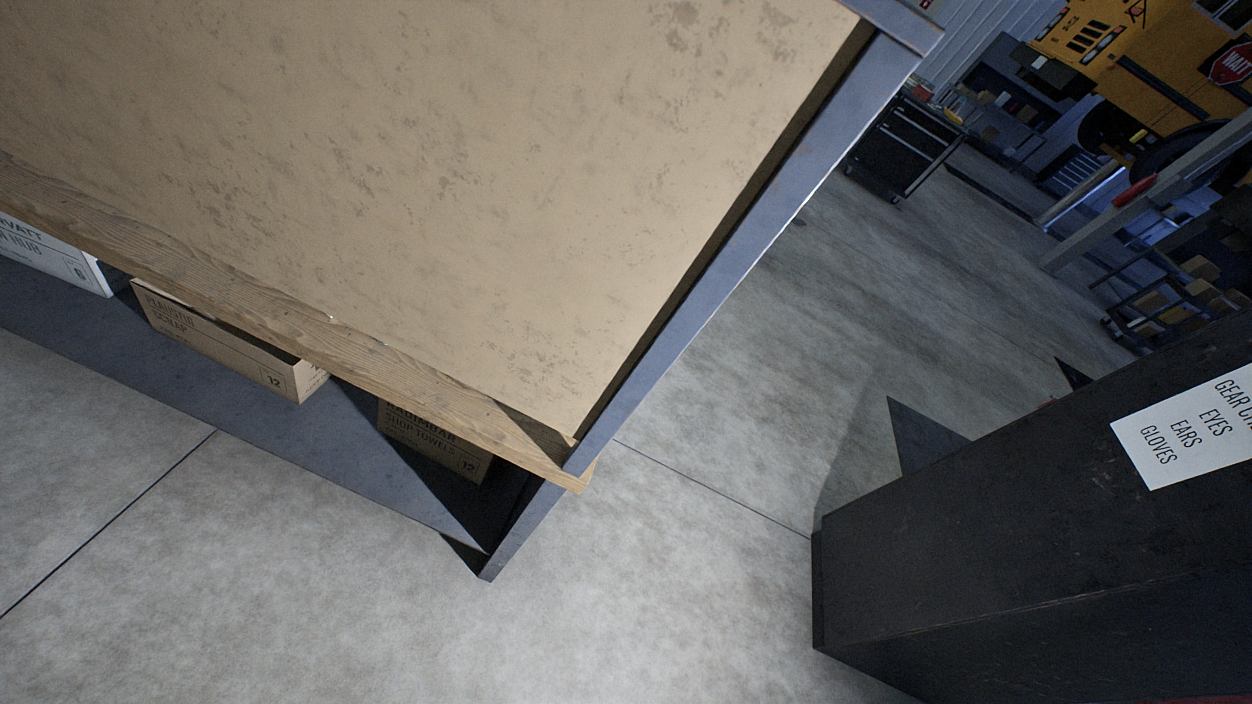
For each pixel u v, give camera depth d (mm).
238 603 1237
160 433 1391
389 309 708
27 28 545
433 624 1379
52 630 1082
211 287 815
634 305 574
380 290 684
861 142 5608
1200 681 1223
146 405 1419
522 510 1103
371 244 627
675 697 1522
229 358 1322
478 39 420
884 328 3713
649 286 549
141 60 532
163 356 1320
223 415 1292
